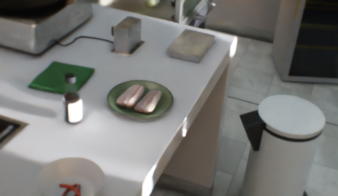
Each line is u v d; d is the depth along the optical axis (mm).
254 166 2173
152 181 1259
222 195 2440
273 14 3864
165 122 1409
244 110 3113
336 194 2528
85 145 1286
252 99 3234
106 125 1369
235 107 3132
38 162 1213
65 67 1594
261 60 3723
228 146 2781
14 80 1519
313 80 3476
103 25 1918
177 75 1644
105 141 1308
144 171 1223
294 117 2048
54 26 1696
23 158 1220
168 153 1347
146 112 1414
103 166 1224
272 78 3502
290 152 2022
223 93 2019
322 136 2955
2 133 1290
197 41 1819
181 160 2302
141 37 1861
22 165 1198
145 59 1716
